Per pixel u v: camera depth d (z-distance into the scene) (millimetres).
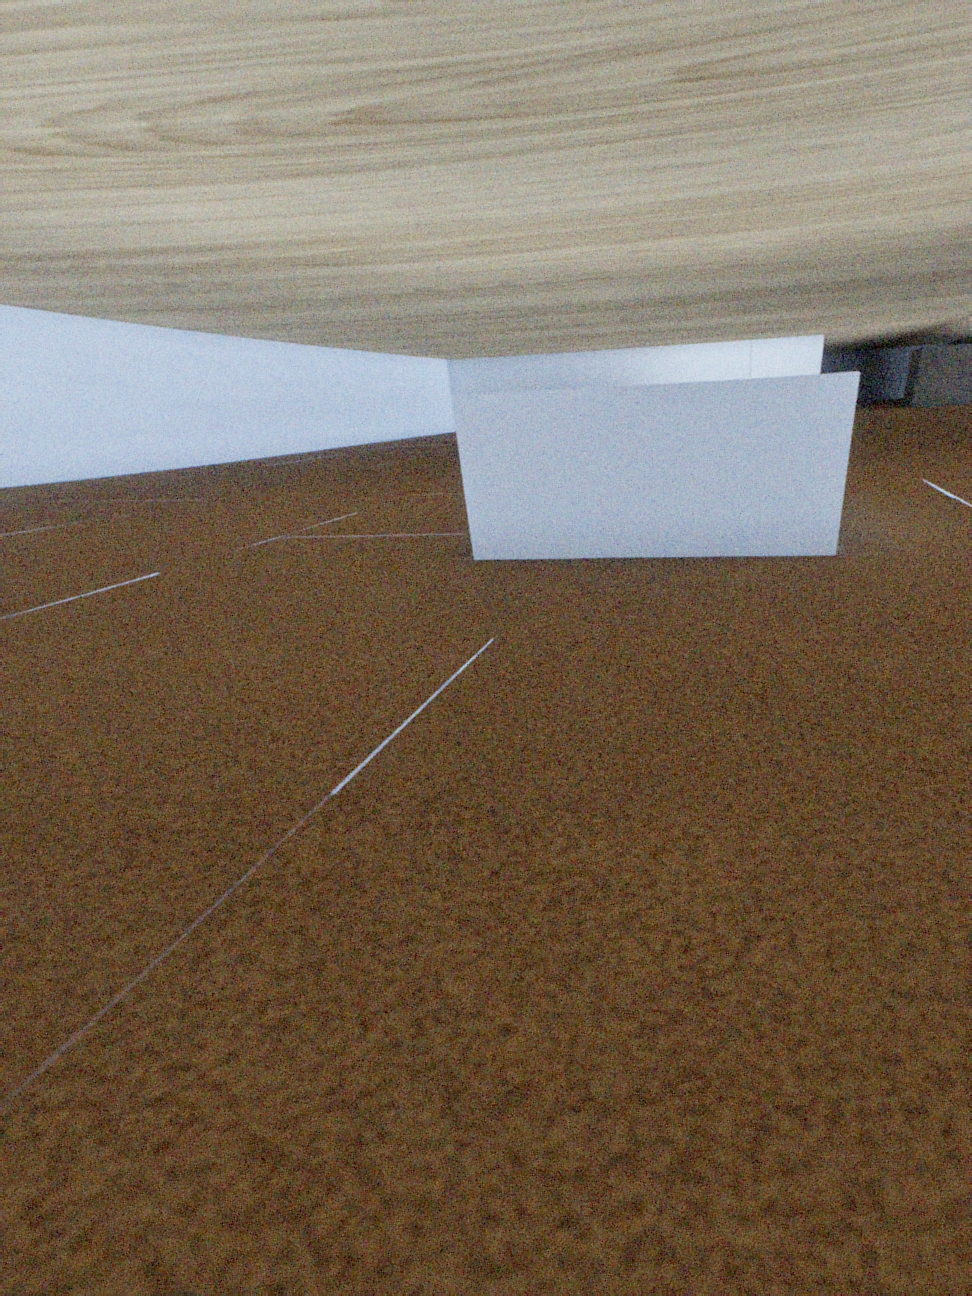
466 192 623
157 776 224
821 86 455
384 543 593
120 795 214
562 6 348
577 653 312
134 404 1440
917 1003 128
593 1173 103
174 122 466
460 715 257
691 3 352
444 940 149
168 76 406
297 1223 99
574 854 175
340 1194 102
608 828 185
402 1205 100
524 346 2360
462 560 512
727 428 446
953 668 275
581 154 544
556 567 475
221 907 162
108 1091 119
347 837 186
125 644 357
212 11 344
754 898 157
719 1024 126
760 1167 103
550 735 238
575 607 380
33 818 204
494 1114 112
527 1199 100
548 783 209
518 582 441
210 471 1435
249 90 423
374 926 154
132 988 141
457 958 144
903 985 132
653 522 484
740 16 367
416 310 1352
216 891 168
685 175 609
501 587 432
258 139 495
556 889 163
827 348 3666
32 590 478
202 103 439
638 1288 90
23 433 1233
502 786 209
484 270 980
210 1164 107
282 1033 129
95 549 624
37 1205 103
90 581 499
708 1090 114
